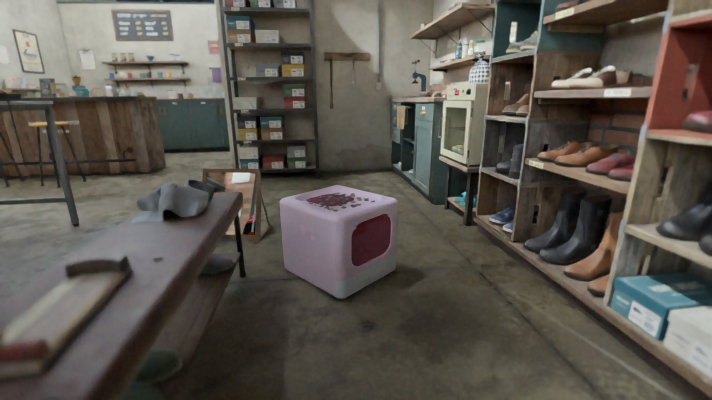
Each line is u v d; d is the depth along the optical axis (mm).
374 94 3993
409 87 4020
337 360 1141
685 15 919
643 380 1038
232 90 3787
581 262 1477
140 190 3358
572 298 1430
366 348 1196
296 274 1672
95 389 505
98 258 815
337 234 1390
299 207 1540
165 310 748
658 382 1029
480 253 1929
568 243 1608
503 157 2130
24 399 480
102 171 4063
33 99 3711
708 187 1060
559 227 1712
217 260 1440
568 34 1546
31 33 4751
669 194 1129
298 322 1340
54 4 5234
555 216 1811
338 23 3729
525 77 2004
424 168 2892
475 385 1034
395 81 3981
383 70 3929
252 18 3610
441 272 1721
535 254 1684
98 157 4013
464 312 1394
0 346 523
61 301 698
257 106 3590
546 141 1683
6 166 3910
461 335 1257
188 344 1018
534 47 1648
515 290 1551
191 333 1067
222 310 1418
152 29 5562
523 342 1216
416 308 1425
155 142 4298
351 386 1036
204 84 5906
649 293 1089
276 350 1188
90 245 1010
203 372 1090
